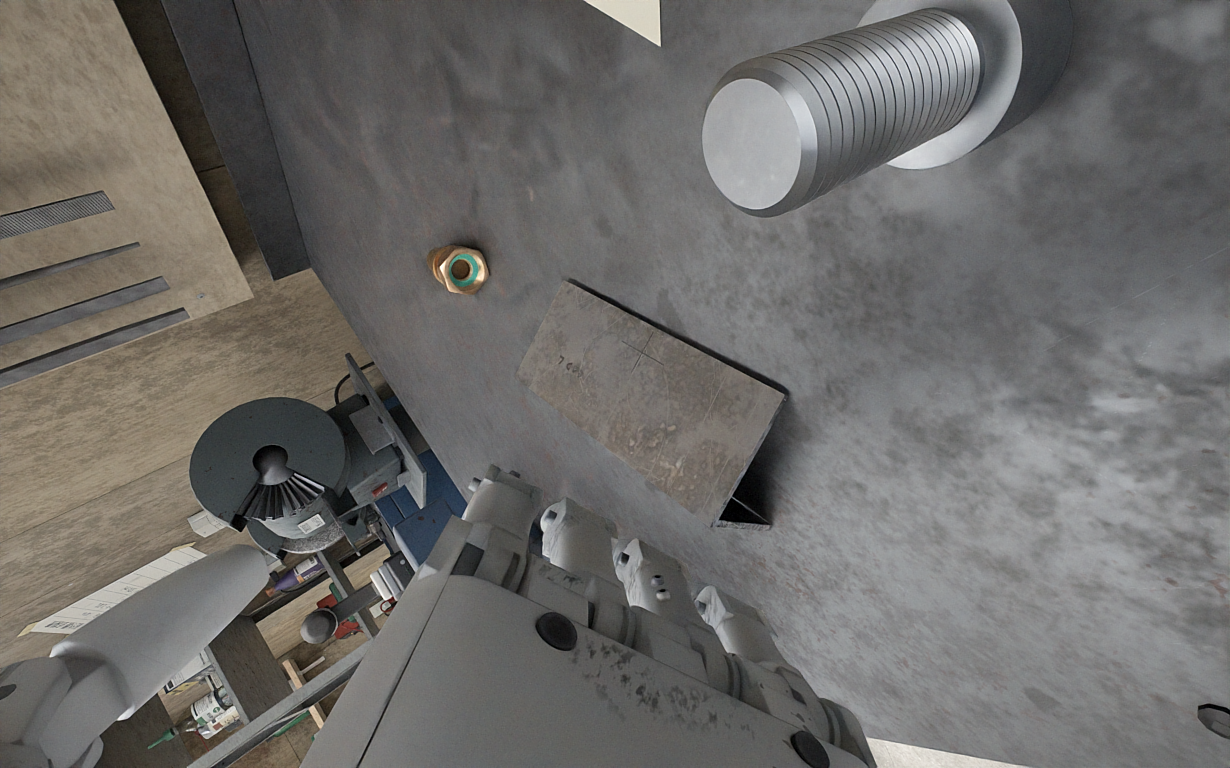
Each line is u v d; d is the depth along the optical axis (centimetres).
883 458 16.8
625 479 31.6
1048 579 14.5
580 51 18.5
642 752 6.3
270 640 293.3
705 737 7.1
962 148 9.7
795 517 21.4
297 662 359.7
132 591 134.7
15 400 68.0
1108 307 10.9
